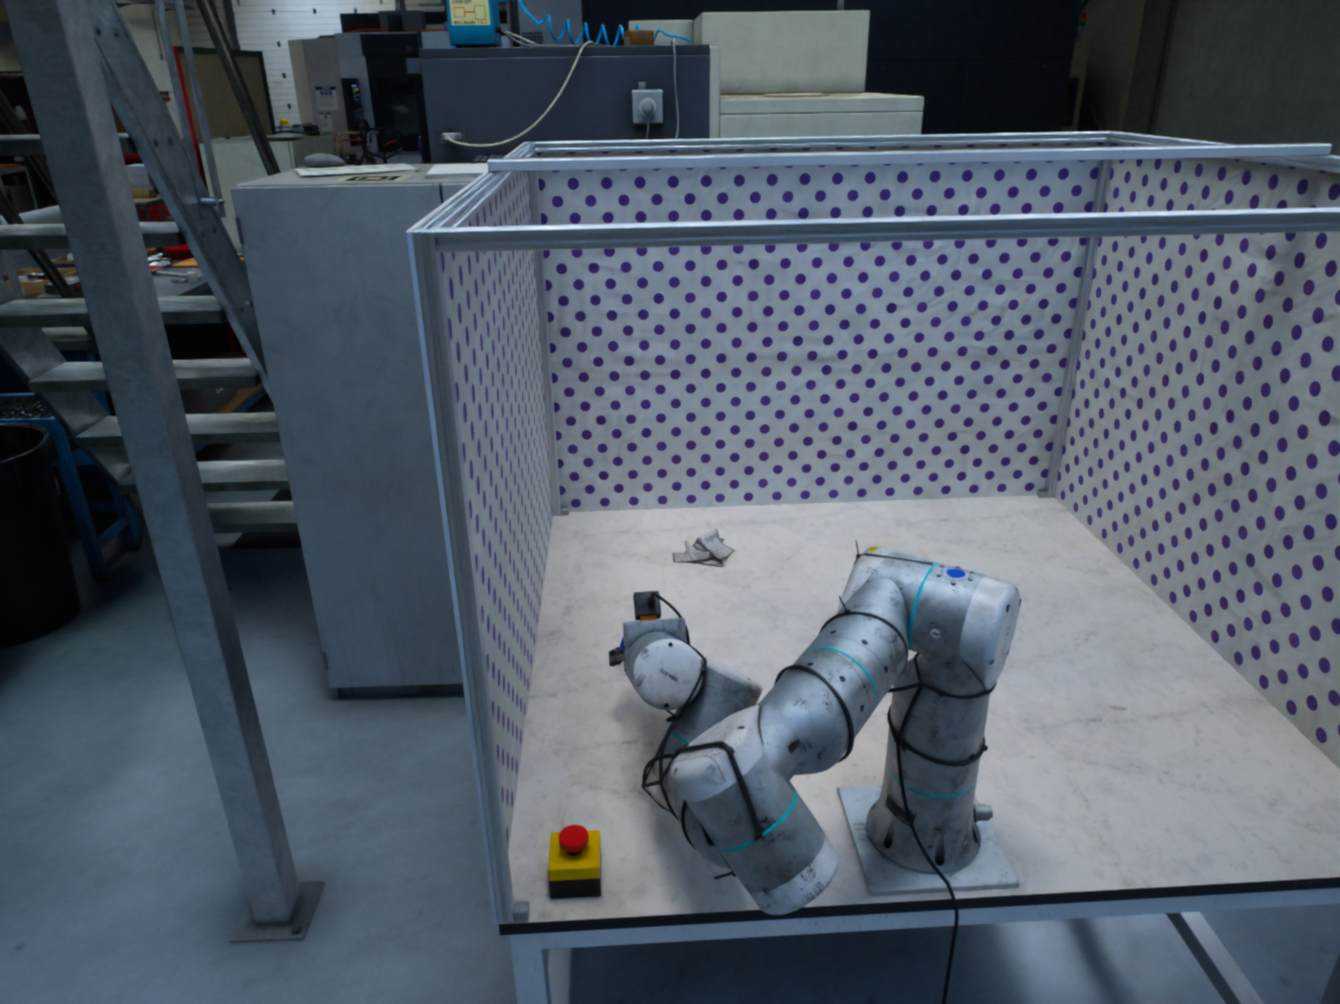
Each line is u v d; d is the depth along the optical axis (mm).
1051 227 894
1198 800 1413
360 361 2417
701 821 943
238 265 2653
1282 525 1580
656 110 2670
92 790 2515
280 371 2420
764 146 2023
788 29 3221
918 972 1972
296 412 2467
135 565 3685
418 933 2080
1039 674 1712
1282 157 1527
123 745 2684
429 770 2569
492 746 1105
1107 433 2141
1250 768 1475
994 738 1550
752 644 1815
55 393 2924
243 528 3486
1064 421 2333
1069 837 1348
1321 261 1471
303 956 2029
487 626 1221
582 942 1260
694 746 959
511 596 1478
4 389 3691
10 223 2816
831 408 2301
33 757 2642
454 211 981
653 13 6682
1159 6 11196
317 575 2670
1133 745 1529
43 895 2192
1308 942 2027
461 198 1094
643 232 870
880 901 1249
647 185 2061
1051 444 2375
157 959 2027
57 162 1428
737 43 3233
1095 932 2058
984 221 884
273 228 2273
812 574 2065
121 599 3443
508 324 1568
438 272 875
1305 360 1513
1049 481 2400
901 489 2404
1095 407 2192
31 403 3472
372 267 2320
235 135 5532
